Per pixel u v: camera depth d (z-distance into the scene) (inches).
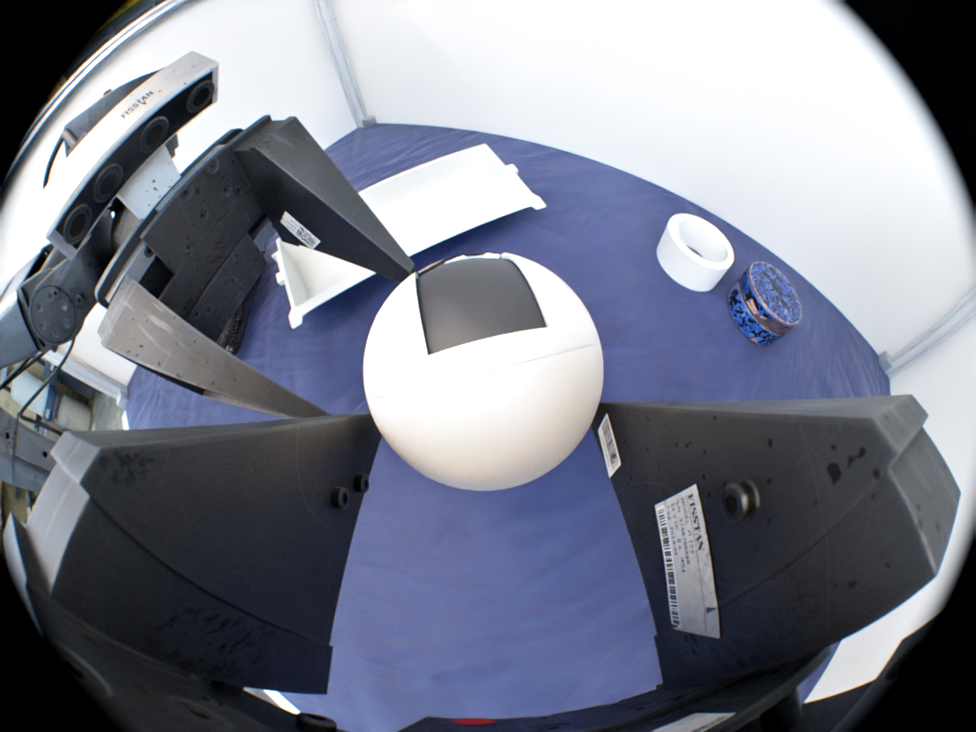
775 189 10.60
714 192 14.11
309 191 3.69
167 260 2.85
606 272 13.84
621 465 3.08
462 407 2.56
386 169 19.43
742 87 7.09
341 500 2.57
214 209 3.36
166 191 2.47
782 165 9.04
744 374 11.20
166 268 3.19
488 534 9.98
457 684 7.54
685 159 13.65
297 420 2.55
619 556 9.17
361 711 6.77
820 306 12.14
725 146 11.00
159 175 2.17
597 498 10.11
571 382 2.76
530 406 2.61
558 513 10.06
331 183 3.89
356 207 4.22
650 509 2.35
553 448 2.92
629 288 13.39
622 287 13.44
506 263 3.23
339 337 13.68
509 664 7.84
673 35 6.93
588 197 16.20
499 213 13.75
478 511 10.33
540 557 9.49
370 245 4.58
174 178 2.49
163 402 13.54
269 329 14.45
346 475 2.96
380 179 18.89
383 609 8.99
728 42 5.24
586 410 3.02
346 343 13.51
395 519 10.40
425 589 9.29
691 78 8.75
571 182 16.90
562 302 2.92
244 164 3.32
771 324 10.12
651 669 6.92
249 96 13.04
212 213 3.36
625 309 12.97
